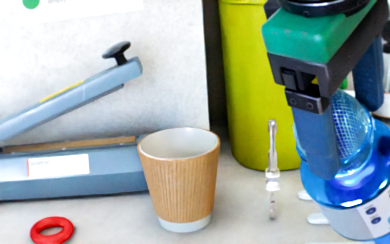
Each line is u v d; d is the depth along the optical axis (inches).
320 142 9.81
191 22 27.89
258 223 23.78
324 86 8.63
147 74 28.78
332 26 8.11
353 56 9.03
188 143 25.17
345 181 12.13
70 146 27.35
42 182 26.61
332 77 8.56
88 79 26.28
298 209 24.69
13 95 28.55
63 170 26.60
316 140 9.86
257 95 27.23
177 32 28.04
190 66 28.82
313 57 8.29
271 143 22.59
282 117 27.49
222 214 24.86
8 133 26.45
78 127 29.61
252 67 26.71
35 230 23.21
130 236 23.42
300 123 9.85
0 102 28.63
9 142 29.60
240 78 27.55
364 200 11.49
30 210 26.21
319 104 8.99
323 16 8.33
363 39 9.21
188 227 23.34
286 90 9.40
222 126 36.56
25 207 26.55
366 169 11.98
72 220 25.07
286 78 9.18
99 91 26.03
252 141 28.55
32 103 28.83
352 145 10.87
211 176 22.75
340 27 8.28
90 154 26.82
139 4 27.26
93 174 26.67
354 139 10.85
